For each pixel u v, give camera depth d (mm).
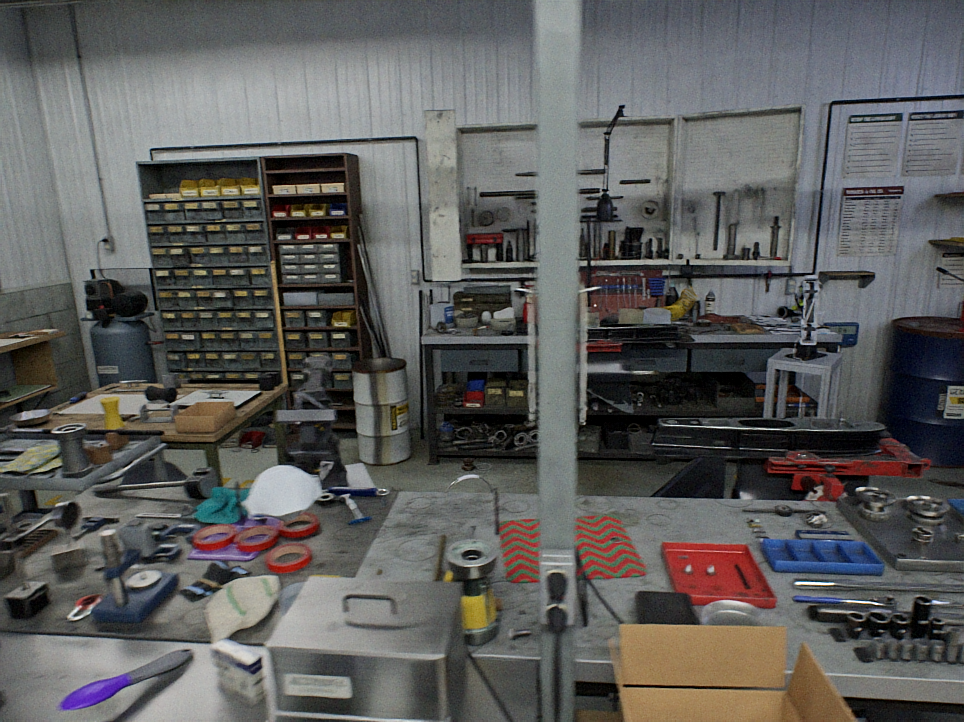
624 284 4540
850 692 1150
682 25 4189
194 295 4754
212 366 4891
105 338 4691
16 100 4633
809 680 987
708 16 4159
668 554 1539
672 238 4311
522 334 4135
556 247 941
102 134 4823
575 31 867
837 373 3708
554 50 876
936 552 1511
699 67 4235
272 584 1416
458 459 4472
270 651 961
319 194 4448
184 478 3400
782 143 3999
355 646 952
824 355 3651
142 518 1812
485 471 4260
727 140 4144
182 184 4602
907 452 2011
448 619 1007
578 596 1275
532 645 1243
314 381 1763
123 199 4934
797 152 3972
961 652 1154
